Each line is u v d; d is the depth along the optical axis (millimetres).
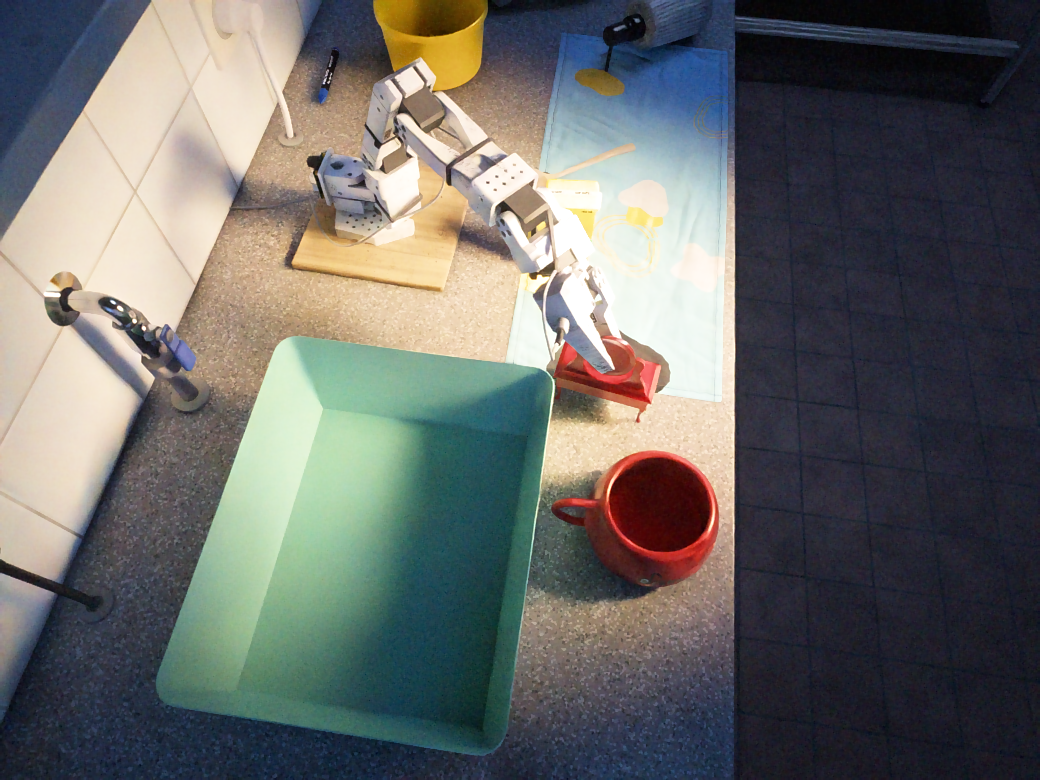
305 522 684
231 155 855
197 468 711
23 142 306
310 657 626
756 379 1820
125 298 689
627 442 733
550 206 600
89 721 602
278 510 670
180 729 601
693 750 600
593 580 665
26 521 596
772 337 1881
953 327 1906
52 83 319
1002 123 2281
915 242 2043
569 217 611
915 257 2017
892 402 1795
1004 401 1802
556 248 602
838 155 2202
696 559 614
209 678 579
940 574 1591
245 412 742
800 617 1541
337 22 1043
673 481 698
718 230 868
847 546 1617
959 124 2276
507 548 675
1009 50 2133
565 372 699
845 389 1810
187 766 588
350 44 1020
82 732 598
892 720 1448
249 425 615
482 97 973
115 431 701
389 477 707
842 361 1850
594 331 625
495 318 802
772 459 1716
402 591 655
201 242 813
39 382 590
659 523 688
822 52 2432
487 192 585
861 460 1718
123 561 666
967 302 1946
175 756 591
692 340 792
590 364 676
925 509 1662
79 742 595
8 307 547
